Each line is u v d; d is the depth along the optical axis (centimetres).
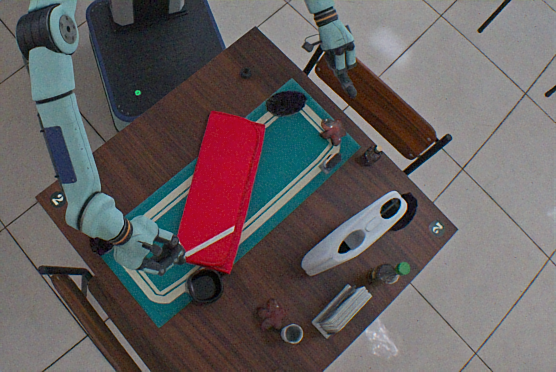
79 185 109.7
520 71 240.2
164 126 158.6
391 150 229.0
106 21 229.6
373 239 114.0
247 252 143.6
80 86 247.4
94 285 170.3
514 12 252.8
